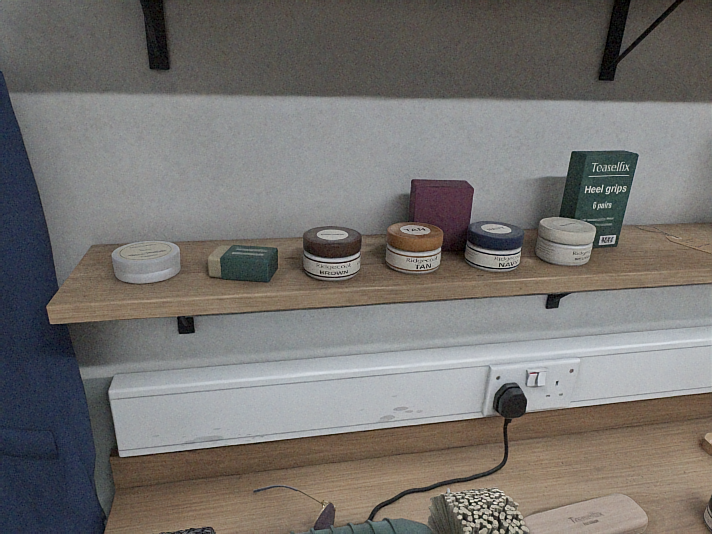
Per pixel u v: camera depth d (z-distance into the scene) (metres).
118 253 0.540
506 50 0.642
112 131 0.590
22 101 0.561
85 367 0.694
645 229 0.757
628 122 0.713
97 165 0.600
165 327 0.694
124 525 0.699
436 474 0.802
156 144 0.604
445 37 0.622
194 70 0.582
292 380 0.715
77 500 0.693
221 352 0.725
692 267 0.622
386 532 0.476
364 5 0.591
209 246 0.637
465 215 0.629
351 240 0.545
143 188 0.620
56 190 0.602
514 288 0.575
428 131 0.662
